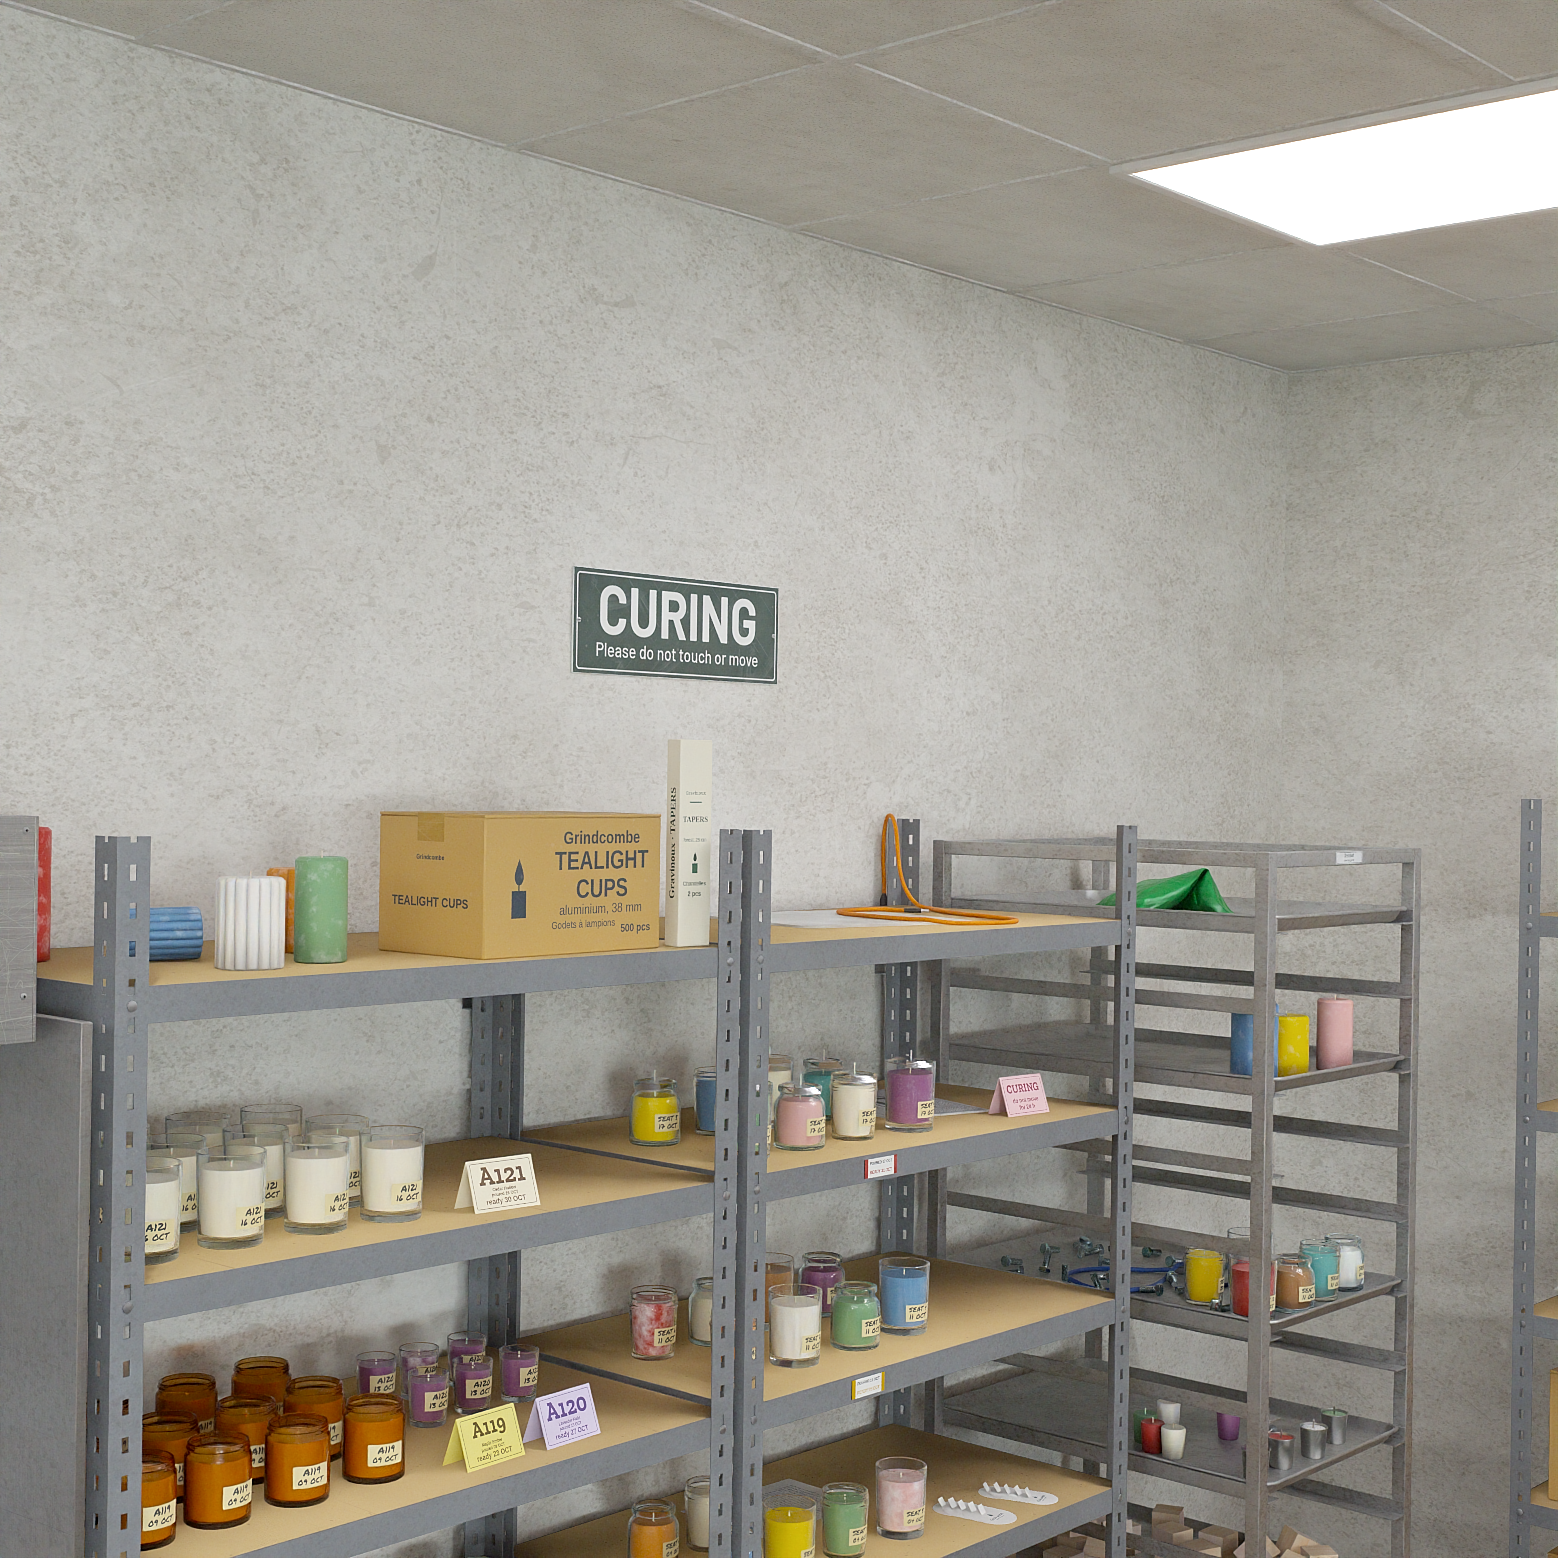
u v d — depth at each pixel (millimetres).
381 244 3099
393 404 3118
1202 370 4691
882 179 3407
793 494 3741
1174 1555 3626
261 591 2960
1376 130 3068
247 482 2941
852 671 3860
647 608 3485
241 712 2939
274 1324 2990
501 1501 2616
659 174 3398
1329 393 4887
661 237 3503
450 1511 2559
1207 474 4711
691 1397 2986
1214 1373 4779
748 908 2923
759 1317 2941
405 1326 3154
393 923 2727
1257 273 3995
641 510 3478
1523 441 4595
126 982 2237
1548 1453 4542
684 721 3555
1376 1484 4791
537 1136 3220
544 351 3325
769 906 2945
